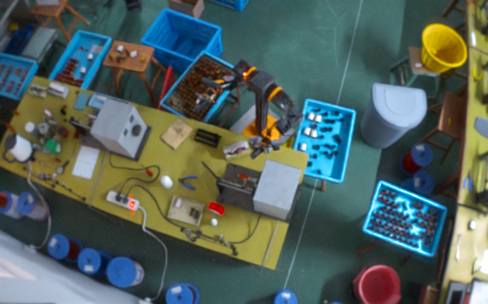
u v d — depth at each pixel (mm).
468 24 2925
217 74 2867
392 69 3567
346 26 3737
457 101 2897
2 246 2326
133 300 2682
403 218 2585
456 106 2883
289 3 3830
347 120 2829
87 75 3025
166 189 2431
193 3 3780
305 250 3055
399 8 3831
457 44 2903
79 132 2478
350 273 2990
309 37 3690
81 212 3159
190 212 2360
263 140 2215
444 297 2212
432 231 2522
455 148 3318
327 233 3096
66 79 2981
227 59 3612
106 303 2136
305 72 3562
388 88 2840
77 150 2519
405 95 2827
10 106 3333
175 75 3564
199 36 3580
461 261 2283
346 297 2929
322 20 3759
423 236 2512
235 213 2381
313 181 3234
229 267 3018
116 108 2244
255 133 2854
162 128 2562
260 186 2089
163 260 3036
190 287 2925
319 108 2822
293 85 3519
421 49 3123
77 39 3126
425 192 2910
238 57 3618
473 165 2504
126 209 2391
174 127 2560
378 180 3231
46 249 3051
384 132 2967
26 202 2930
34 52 3132
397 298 2652
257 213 2369
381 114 2770
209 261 3034
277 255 2298
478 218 2372
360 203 3171
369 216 2535
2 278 1494
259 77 2146
